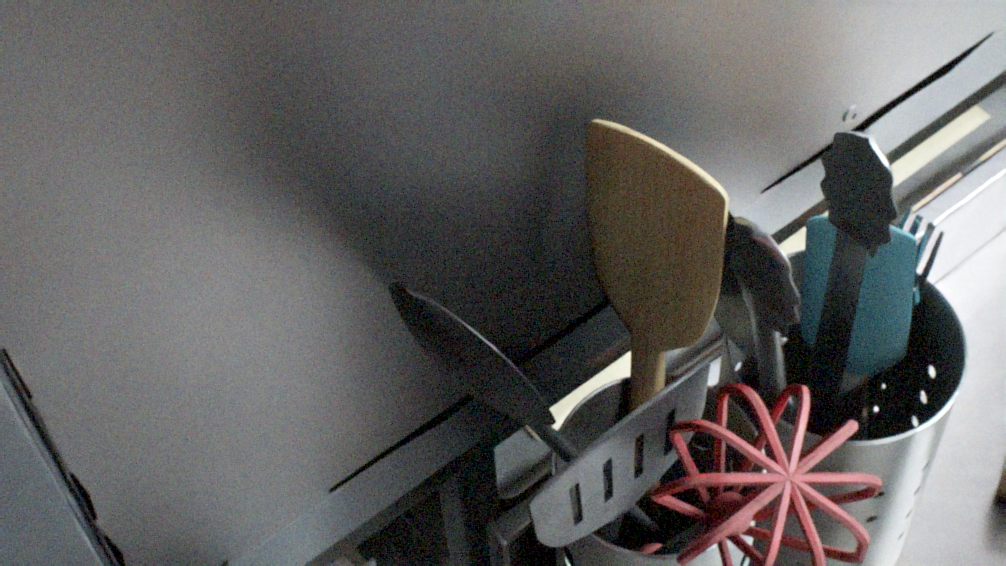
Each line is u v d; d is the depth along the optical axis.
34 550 0.547
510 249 0.628
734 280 0.627
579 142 0.611
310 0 0.460
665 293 0.615
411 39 0.502
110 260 0.474
